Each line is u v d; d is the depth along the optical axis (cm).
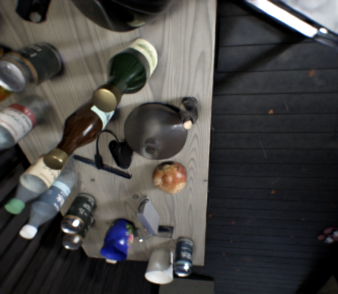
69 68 47.2
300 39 116.3
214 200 203.6
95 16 25.2
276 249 244.0
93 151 61.4
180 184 58.8
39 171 51.0
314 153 159.9
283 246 238.8
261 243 239.7
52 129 58.1
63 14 40.9
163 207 73.9
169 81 46.7
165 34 41.1
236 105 143.2
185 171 60.0
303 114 142.2
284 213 204.6
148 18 28.8
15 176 67.2
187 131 54.0
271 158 166.7
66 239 70.9
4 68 36.0
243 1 108.7
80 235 72.8
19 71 36.2
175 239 85.6
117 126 55.3
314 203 192.2
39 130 58.8
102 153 61.5
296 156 163.2
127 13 25.8
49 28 42.6
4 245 63.7
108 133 56.9
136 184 68.1
